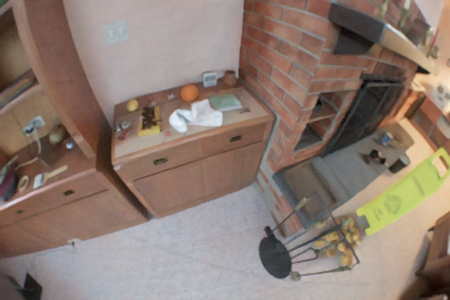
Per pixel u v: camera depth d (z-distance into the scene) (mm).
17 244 716
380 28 248
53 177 595
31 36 213
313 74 570
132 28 631
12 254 757
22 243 743
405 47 311
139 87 906
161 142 734
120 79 812
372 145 1332
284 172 1078
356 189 1049
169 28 714
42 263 885
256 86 959
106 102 871
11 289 478
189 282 1031
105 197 839
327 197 1003
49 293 745
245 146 1018
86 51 597
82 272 948
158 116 801
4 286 415
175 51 832
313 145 1053
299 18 490
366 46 368
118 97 888
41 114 662
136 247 1143
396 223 1257
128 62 762
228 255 1160
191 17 709
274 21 611
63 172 616
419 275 827
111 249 1106
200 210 1358
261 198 1433
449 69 1248
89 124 677
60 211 741
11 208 505
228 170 1148
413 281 852
